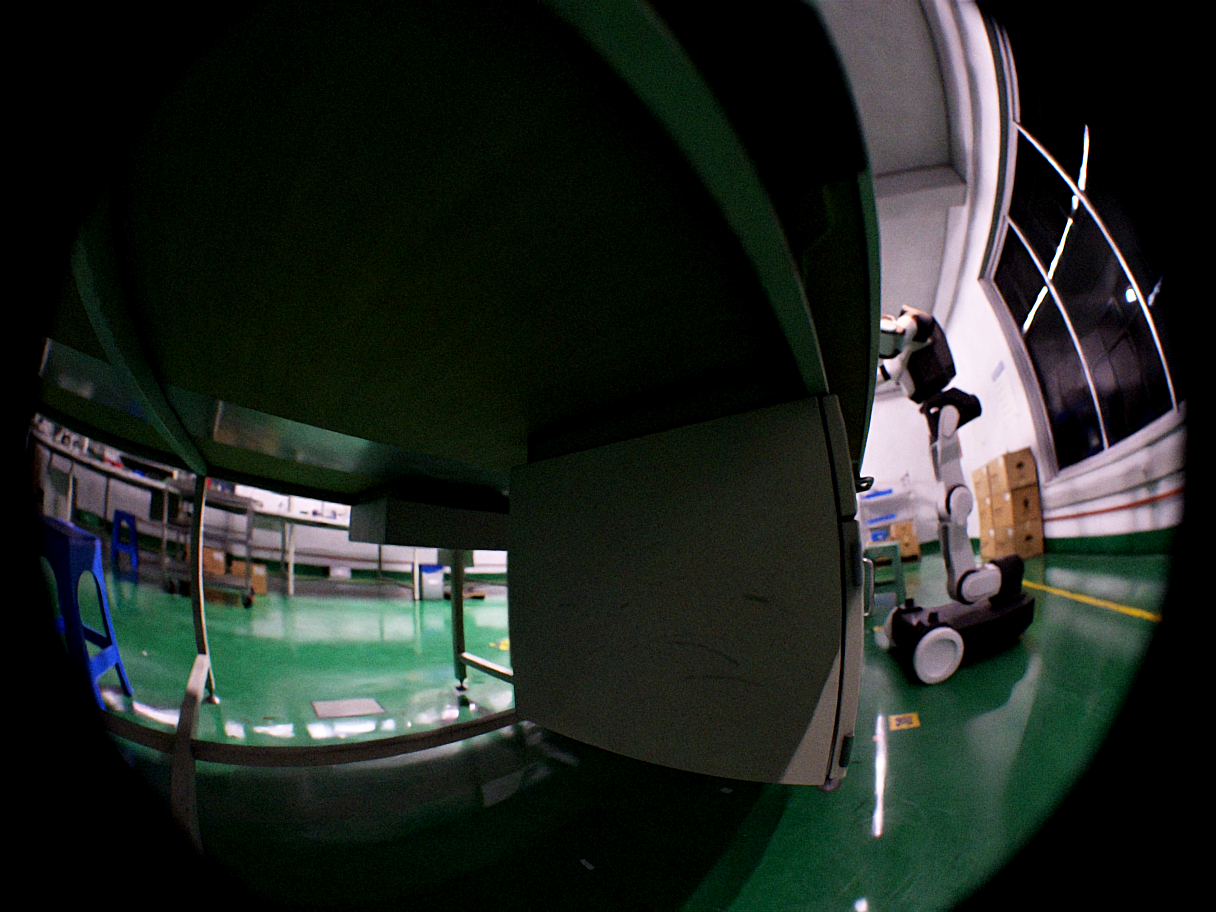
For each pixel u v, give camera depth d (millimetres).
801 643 259
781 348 300
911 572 2993
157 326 136
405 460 640
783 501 301
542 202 158
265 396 324
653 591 358
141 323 117
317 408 378
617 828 453
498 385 363
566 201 158
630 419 441
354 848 231
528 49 76
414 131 103
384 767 552
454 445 557
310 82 55
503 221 168
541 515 477
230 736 337
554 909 213
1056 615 532
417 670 1364
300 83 52
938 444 1055
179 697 305
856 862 190
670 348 305
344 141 94
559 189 150
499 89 92
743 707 271
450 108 97
